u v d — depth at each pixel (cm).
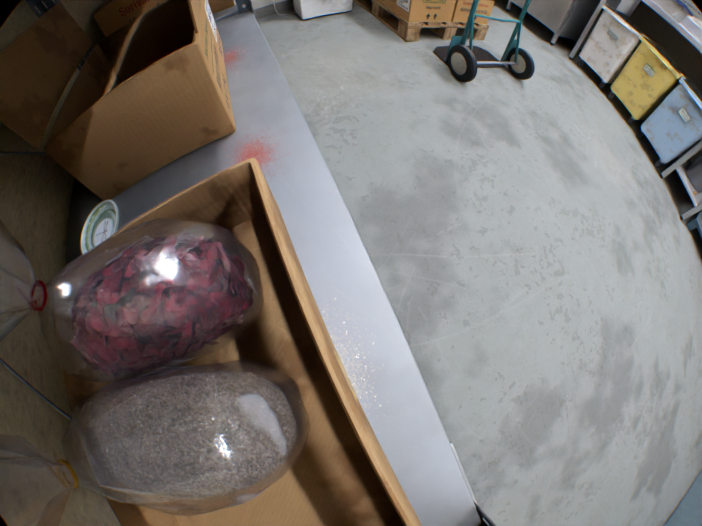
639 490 59.3
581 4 88.7
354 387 27.8
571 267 90.3
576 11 96.5
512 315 85.7
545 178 100.5
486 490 69.7
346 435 25.9
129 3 31.3
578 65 134.5
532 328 84.5
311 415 26.4
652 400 73.4
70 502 13.2
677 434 65.0
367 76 113.3
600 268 90.5
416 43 123.7
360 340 29.0
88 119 19.4
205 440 13.6
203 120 31.0
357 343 28.9
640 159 111.7
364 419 22.3
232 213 28.8
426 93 110.8
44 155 26.3
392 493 16.3
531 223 94.6
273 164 34.4
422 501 24.1
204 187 23.0
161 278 17.1
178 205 23.1
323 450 25.4
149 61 37.7
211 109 30.0
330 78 112.6
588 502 62.8
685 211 104.4
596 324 84.4
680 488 52.6
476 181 98.4
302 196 33.2
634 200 101.5
